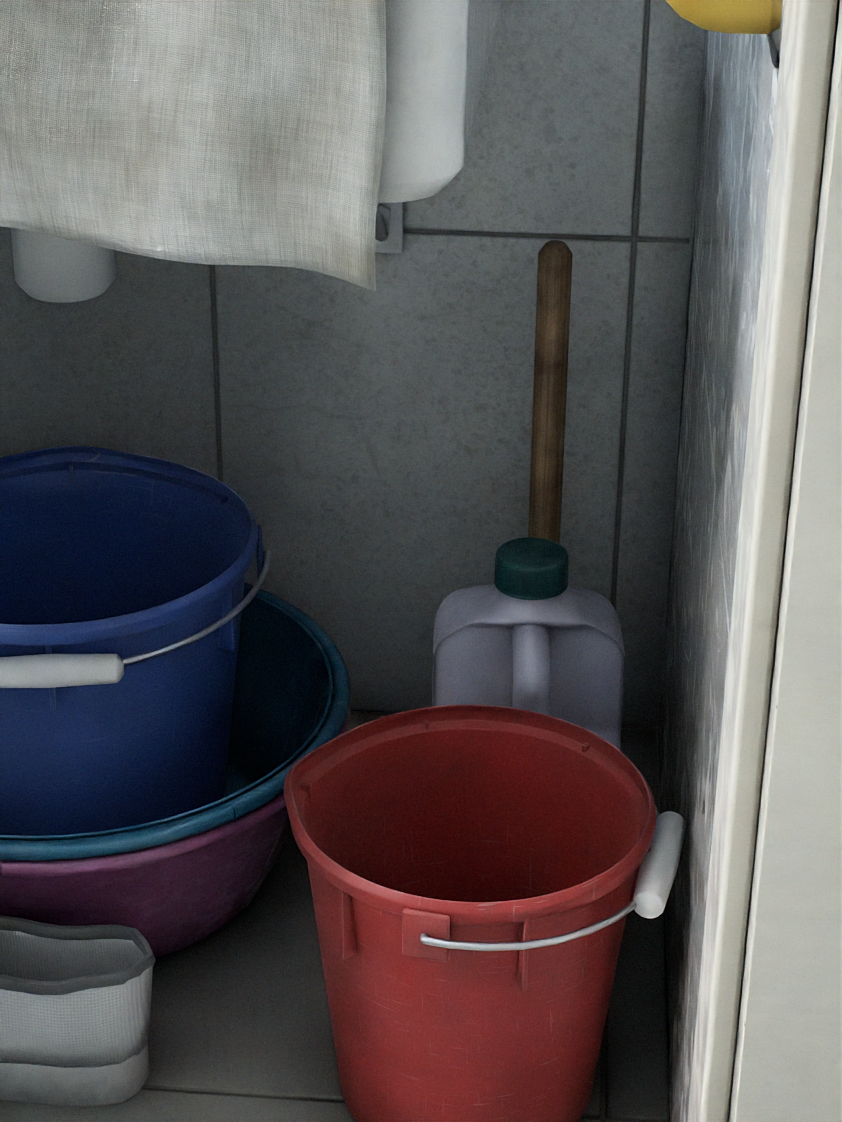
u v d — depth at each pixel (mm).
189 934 1401
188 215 955
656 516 1597
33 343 1576
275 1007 1374
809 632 741
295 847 1532
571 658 1377
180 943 1402
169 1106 1290
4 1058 1280
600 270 1512
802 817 776
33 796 1354
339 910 1181
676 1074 1236
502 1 1431
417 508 1611
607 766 1270
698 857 1136
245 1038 1346
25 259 1343
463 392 1564
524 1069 1206
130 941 1292
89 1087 1282
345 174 943
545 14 1432
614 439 1571
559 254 1405
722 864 812
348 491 1609
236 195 949
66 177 963
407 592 1644
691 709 1264
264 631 1558
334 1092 1303
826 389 699
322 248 963
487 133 1473
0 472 1495
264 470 1607
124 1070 1284
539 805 1315
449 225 1506
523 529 1611
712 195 1287
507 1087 1210
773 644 764
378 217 1436
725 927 822
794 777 768
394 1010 1189
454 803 1327
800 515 721
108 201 966
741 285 1019
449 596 1420
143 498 1502
